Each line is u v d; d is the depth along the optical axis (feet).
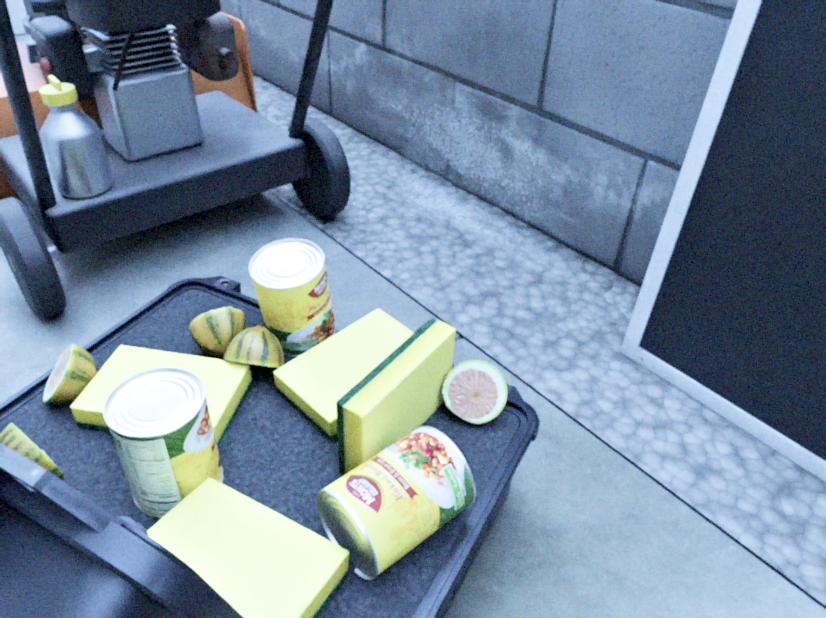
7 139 3.498
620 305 3.313
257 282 2.170
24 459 0.595
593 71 3.177
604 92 3.172
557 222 3.715
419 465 1.696
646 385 2.863
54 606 0.600
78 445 2.029
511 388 2.241
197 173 3.236
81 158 2.867
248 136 3.565
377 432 1.863
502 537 2.259
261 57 5.672
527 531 2.280
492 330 3.137
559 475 2.472
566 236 3.702
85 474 1.944
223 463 1.986
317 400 2.069
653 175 3.131
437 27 3.892
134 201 3.092
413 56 4.151
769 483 2.463
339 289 3.370
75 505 0.584
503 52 3.571
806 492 2.434
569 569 2.171
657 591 2.117
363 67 4.596
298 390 2.102
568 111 3.377
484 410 2.095
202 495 1.778
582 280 3.479
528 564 2.182
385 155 4.635
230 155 3.368
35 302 2.899
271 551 1.646
